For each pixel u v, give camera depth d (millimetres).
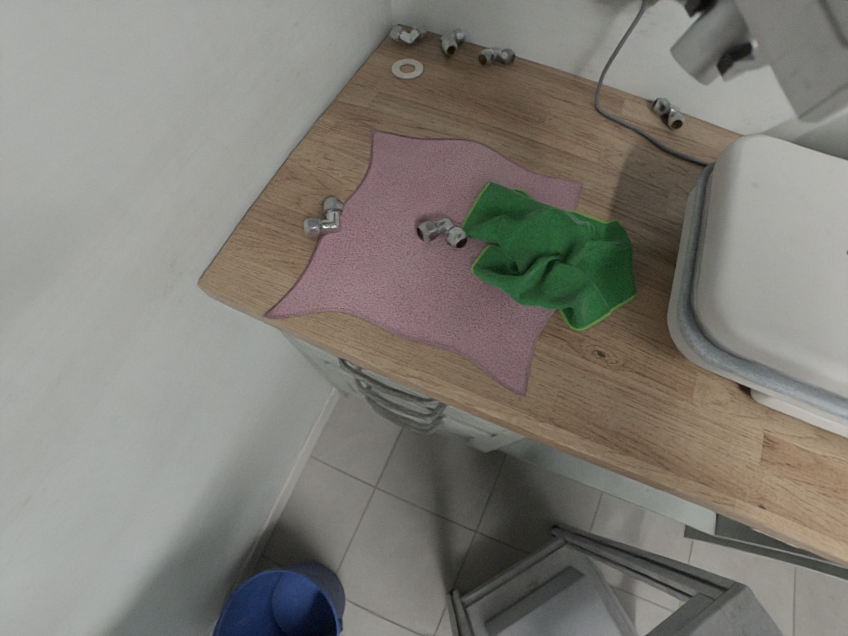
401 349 449
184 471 614
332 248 493
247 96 444
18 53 245
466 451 1249
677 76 566
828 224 355
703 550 1140
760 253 340
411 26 672
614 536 1157
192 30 345
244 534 963
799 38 211
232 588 1003
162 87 341
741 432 419
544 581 983
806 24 205
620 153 566
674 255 503
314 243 497
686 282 386
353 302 466
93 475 433
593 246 475
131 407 456
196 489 669
